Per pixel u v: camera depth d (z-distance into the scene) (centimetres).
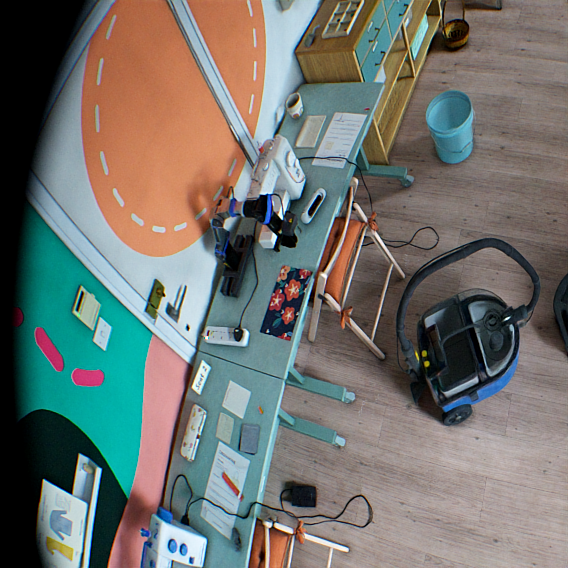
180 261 175.7
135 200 139.4
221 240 181.0
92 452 123.4
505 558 233.5
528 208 298.5
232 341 188.8
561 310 258.6
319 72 246.6
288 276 202.1
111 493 134.3
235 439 177.8
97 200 116.8
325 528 237.6
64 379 107.0
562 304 259.3
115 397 138.1
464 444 252.6
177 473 172.0
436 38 356.6
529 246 289.7
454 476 247.2
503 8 367.3
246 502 169.2
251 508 168.5
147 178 144.4
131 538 145.8
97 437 126.7
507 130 319.9
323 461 249.6
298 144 227.0
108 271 127.7
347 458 250.3
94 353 124.2
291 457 250.1
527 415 257.1
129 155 130.6
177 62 146.1
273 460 249.4
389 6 262.0
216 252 184.6
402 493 244.3
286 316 195.6
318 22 241.4
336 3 246.8
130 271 142.6
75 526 105.7
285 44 224.6
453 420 250.6
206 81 169.1
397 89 317.1
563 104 327.2
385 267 287.5
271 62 216.3
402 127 324.4
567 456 249.7
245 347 191.5
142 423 156.4
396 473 247.7
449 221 296.7
